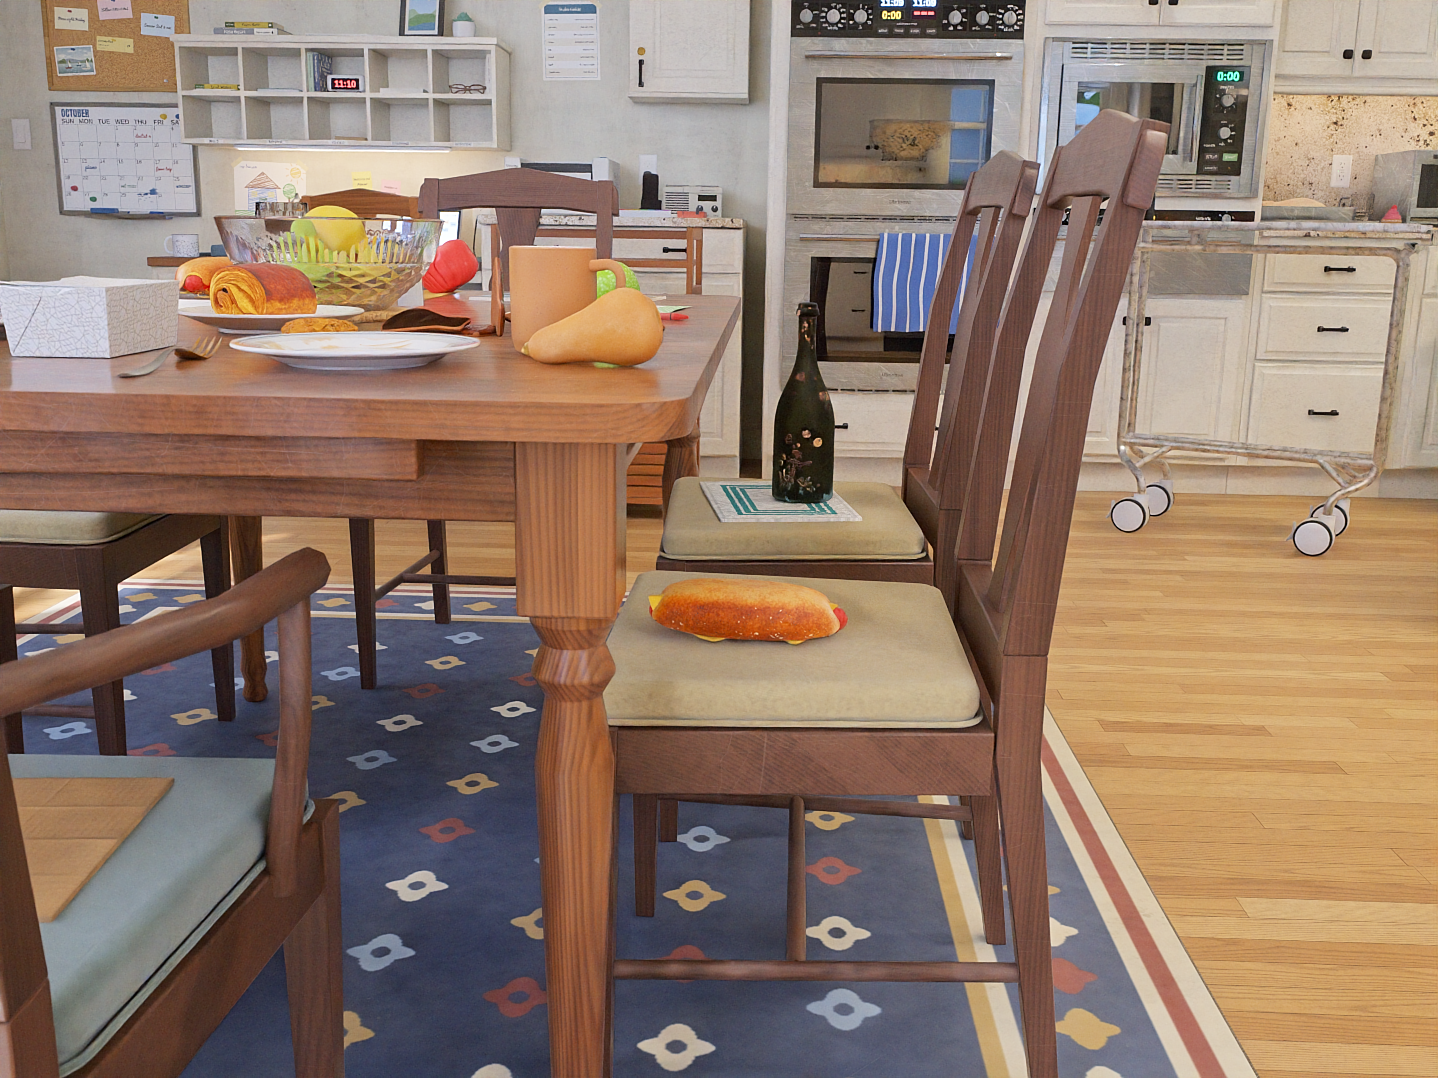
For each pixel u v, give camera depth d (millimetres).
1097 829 2048
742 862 1922
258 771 1036
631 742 1254
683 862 1920
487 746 2336
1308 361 4586
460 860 1915
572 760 1104
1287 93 4652
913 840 2001
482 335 1467
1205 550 3907
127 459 1000
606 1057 1329
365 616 2574
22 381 1000
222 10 5069
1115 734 2454
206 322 1445
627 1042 1493
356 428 940
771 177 4531
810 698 1258
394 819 2043
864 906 1803
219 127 5153
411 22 4912
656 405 942
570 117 5102
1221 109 4386
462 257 2345
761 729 1262
